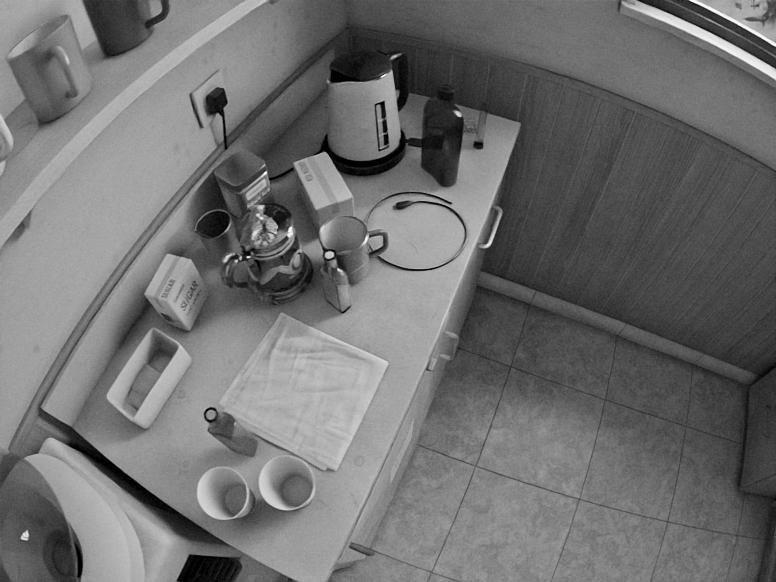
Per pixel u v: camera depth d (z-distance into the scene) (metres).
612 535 1.293
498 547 1.304
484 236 1.225
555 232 1.455
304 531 0.568
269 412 0.663
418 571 1.267
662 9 0.798
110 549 0.424
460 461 1.478
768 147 0.843
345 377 0.696
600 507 1.356
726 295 1.284
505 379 1.643
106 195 0.620
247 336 0.738
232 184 0.773
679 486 1.364
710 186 1.030
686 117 0.930
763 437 1.265
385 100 0.832
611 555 1.251
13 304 0.486
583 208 1.323
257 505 0.586
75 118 0.353
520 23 0.955
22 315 0.508
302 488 0.600
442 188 0.920
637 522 1.308
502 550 1.298
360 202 0.899
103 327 0.666
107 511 0.461
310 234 0.855
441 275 0.804
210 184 0.841
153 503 0.666
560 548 1.286
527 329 1.756
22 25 0.343
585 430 1.521
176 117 0.712
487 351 1.706
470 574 1.256
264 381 0.690
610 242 1.376
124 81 0.382
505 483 1.429
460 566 1.273
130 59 0.412
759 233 1.039
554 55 0.986
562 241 1.472
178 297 0.685
